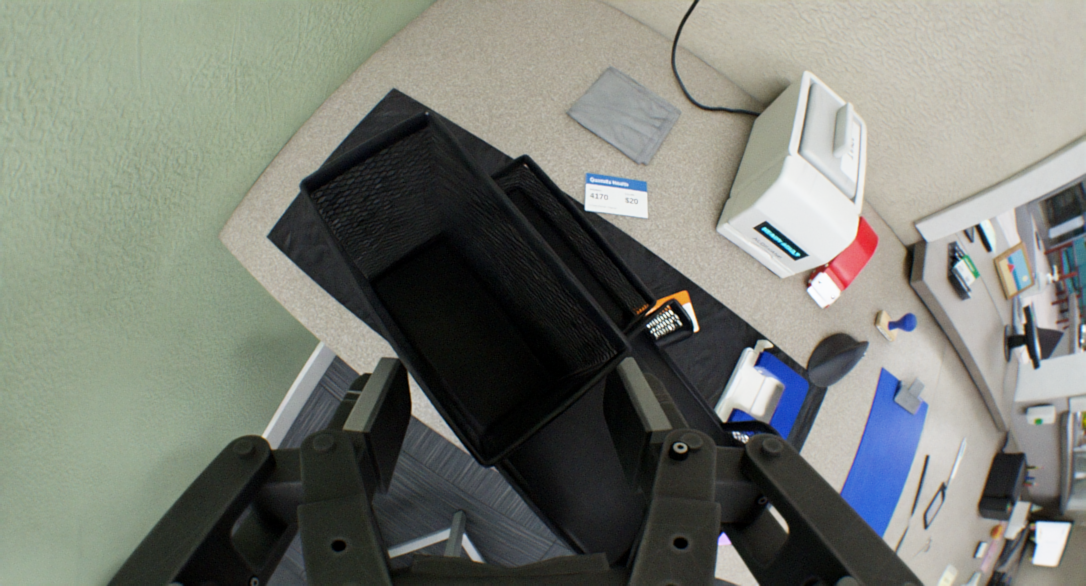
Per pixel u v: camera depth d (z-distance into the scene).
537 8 0.570
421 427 1.088
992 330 0.467
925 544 0.393
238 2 0.265
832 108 0.391
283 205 0.458
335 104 0.498
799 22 0.397
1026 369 0.421
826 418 0.452
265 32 0.326
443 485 1.051
